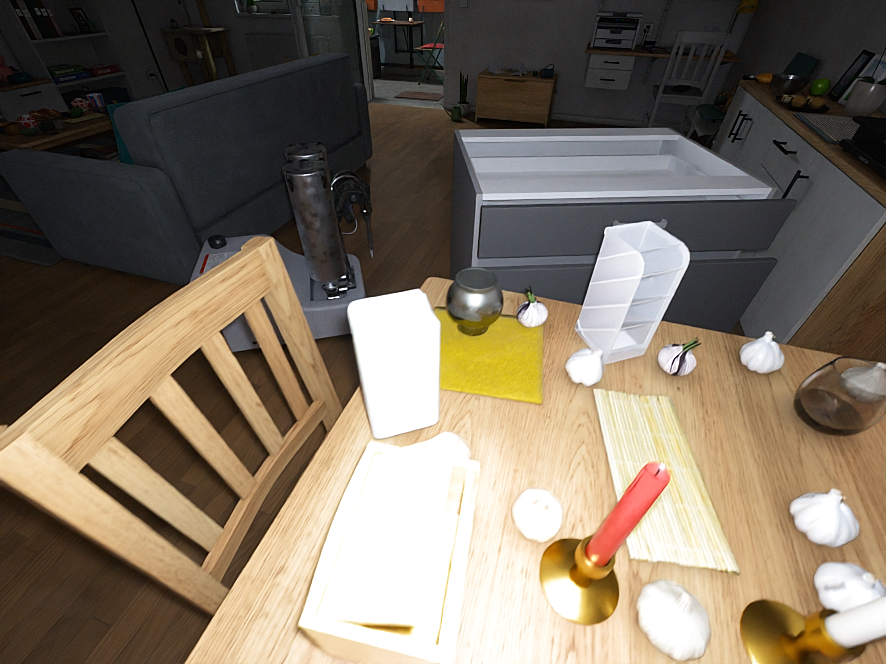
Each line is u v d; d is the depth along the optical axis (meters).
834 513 0.433
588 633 0.391
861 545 0.454
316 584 0.312
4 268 2.191
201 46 4.855
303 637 0.386
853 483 0.510
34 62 3.656
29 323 1.848
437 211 2.771
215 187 1.949
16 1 3.410
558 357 0.676
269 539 0.453
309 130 2.530
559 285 1.039
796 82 1.898
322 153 1.508
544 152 1.470
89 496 0.403
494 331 0.721
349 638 0.293
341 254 1.613
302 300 1.663
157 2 4.761
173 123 1.677
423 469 0.350
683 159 1.365
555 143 1.451
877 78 1.706
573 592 0.410
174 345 0.501
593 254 1.038
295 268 1.816
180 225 1.803
